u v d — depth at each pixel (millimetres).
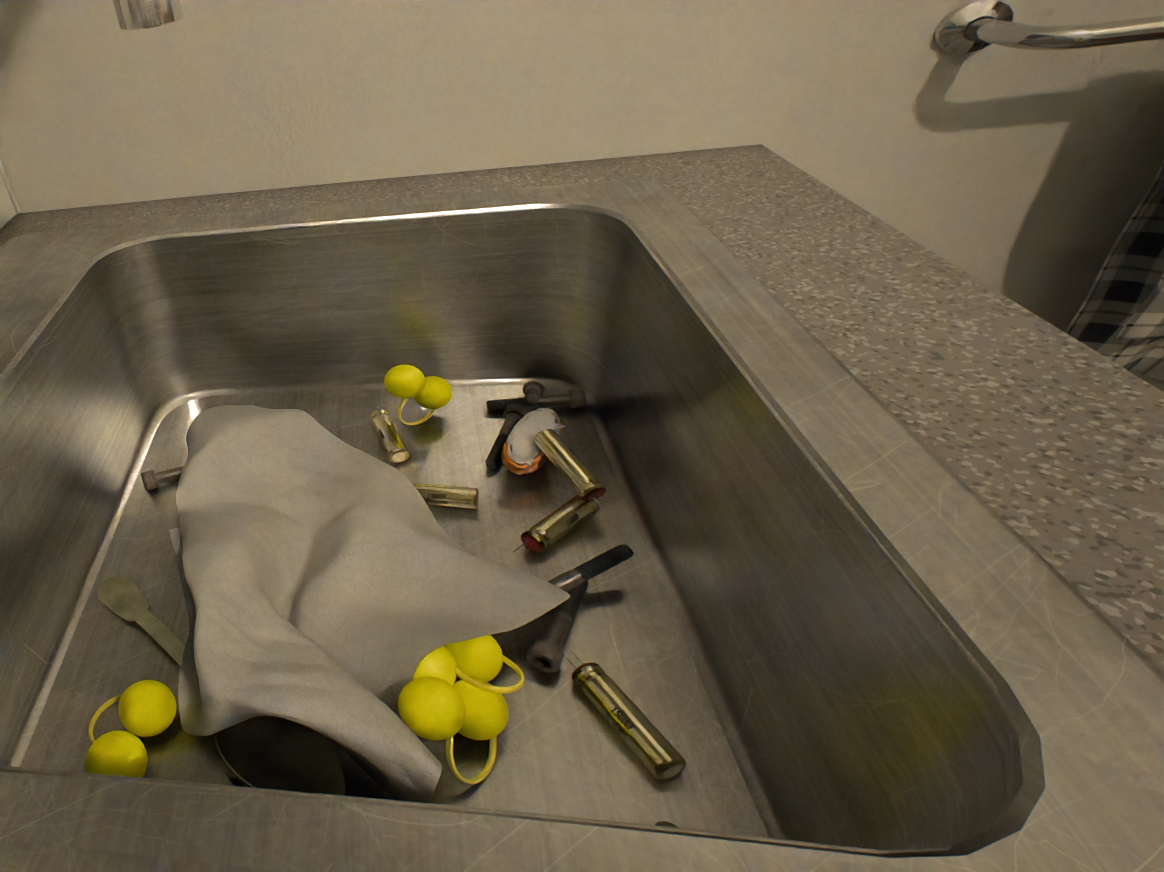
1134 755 188
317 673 363
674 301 424
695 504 399
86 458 533
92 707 420
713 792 335
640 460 483
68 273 574
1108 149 558
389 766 324
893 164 586
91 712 417
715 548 375
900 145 577
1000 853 175
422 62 597
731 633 360
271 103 636
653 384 459
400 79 607
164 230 623
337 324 628
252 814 207
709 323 383
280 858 196
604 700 365
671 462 431
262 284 620
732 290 404
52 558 470
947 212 601
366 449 580
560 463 489
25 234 666
